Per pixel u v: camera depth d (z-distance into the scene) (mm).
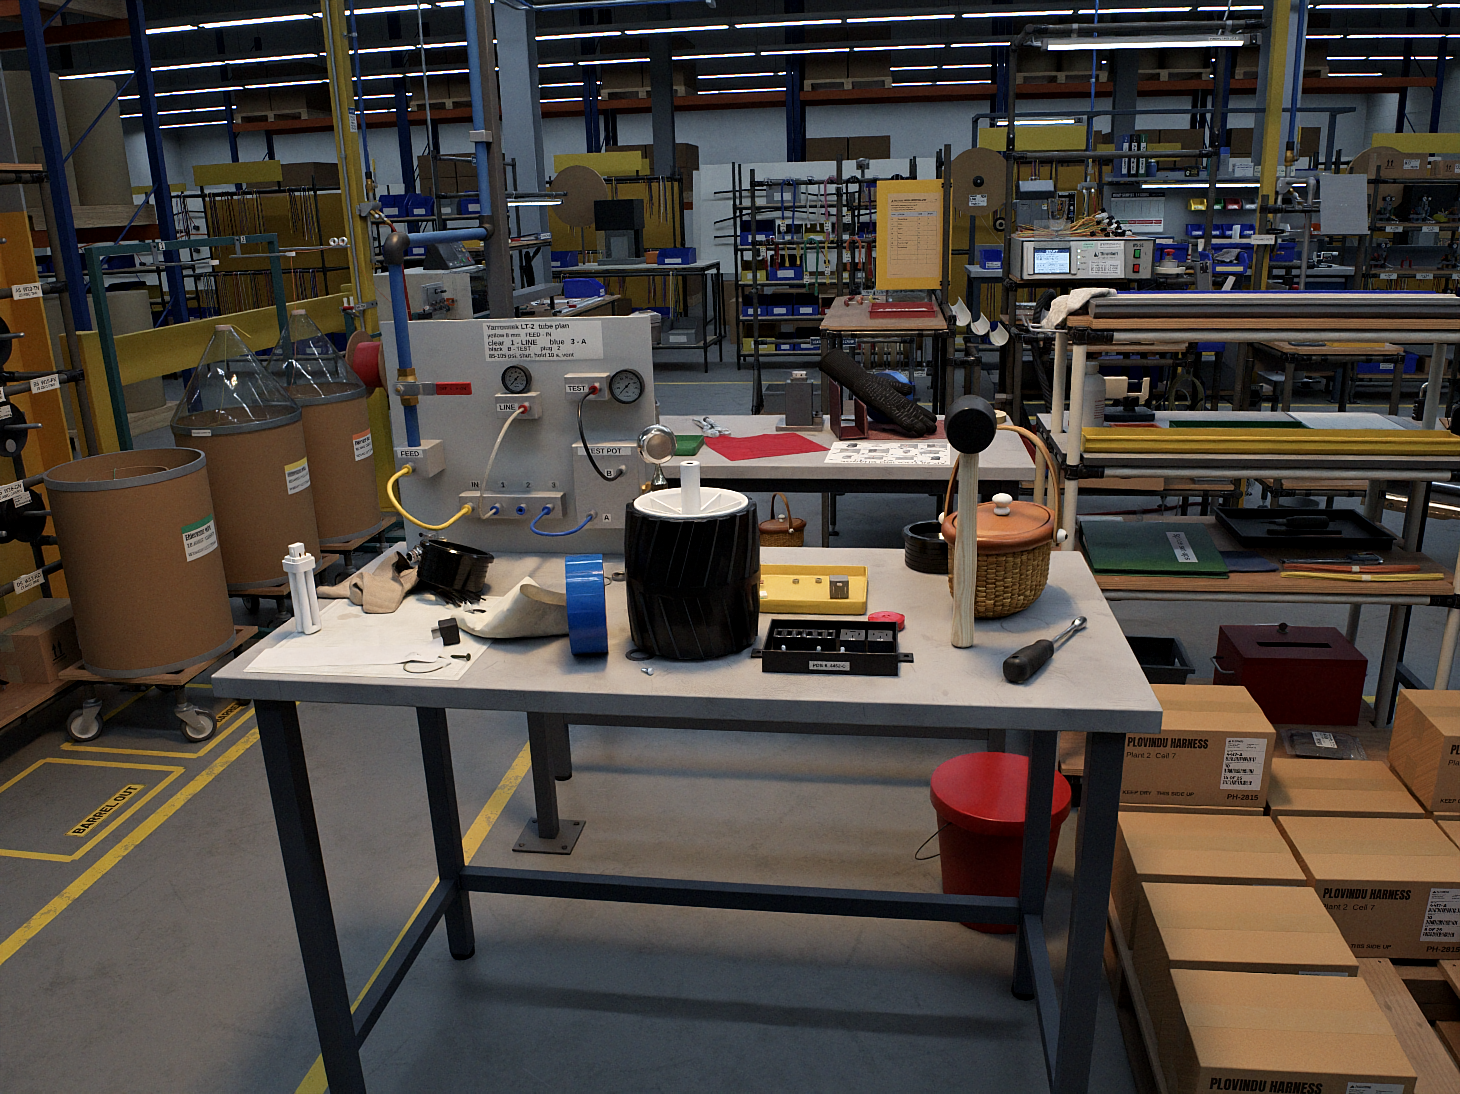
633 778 2840
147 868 2484
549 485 1855
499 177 2127
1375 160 7175
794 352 9523
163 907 2339
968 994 2021
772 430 2836
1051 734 1834
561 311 6603
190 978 2113
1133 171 7546
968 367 4423
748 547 1417
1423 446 2241
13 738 3136
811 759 2908
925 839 2525
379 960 2162
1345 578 2343
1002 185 7540
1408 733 2125
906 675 1364
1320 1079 1434
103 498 2836
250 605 4106
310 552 3818
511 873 2100
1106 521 2661
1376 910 1851
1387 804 2060
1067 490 2360
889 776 2808
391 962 1867
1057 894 2304
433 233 1855
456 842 2092
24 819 2698
